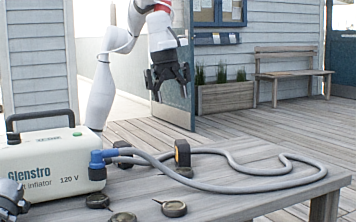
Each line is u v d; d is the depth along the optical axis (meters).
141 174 1.020
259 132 3.748
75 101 4.145
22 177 0.783
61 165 0.821
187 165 1.057
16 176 0.776
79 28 8.665
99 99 1.265
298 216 1.973
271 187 0.878
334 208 0.992
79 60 8.991
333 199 0.982
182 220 0.756
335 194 0.982
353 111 4.636
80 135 0.870
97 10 7.118
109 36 1.234
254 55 5.074
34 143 0.812
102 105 1.271
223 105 4.743
